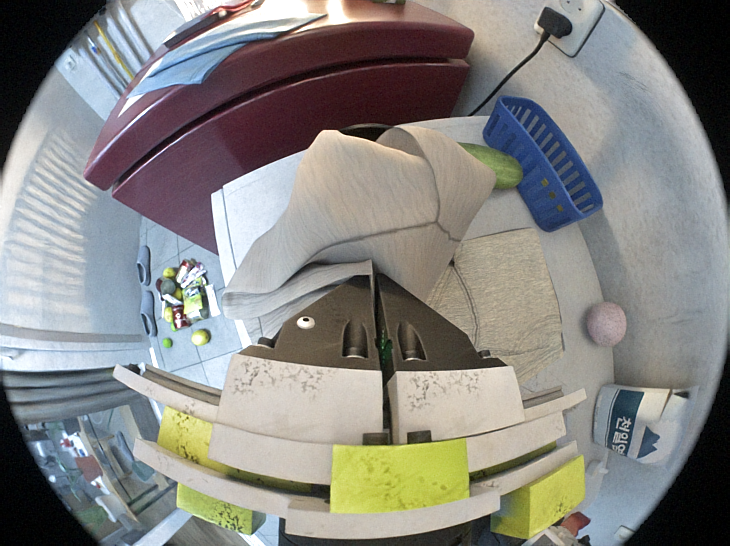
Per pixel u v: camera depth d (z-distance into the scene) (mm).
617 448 99
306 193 106
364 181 103
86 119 351
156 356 878
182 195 283
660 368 88
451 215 111
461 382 57
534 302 188
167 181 238
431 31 160
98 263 618
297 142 306
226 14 201
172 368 872
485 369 60
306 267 153
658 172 65
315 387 53
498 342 183
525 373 183
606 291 204
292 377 54
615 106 82
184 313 832
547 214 226
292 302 150
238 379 50
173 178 241
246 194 227
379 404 52
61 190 313
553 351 184
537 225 225
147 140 158
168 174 228
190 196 296
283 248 133
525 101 191
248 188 228
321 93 232
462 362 65
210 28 176
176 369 872
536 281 190
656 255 102
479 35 193
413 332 78
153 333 867
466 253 193
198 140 212
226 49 132
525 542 68
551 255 219
